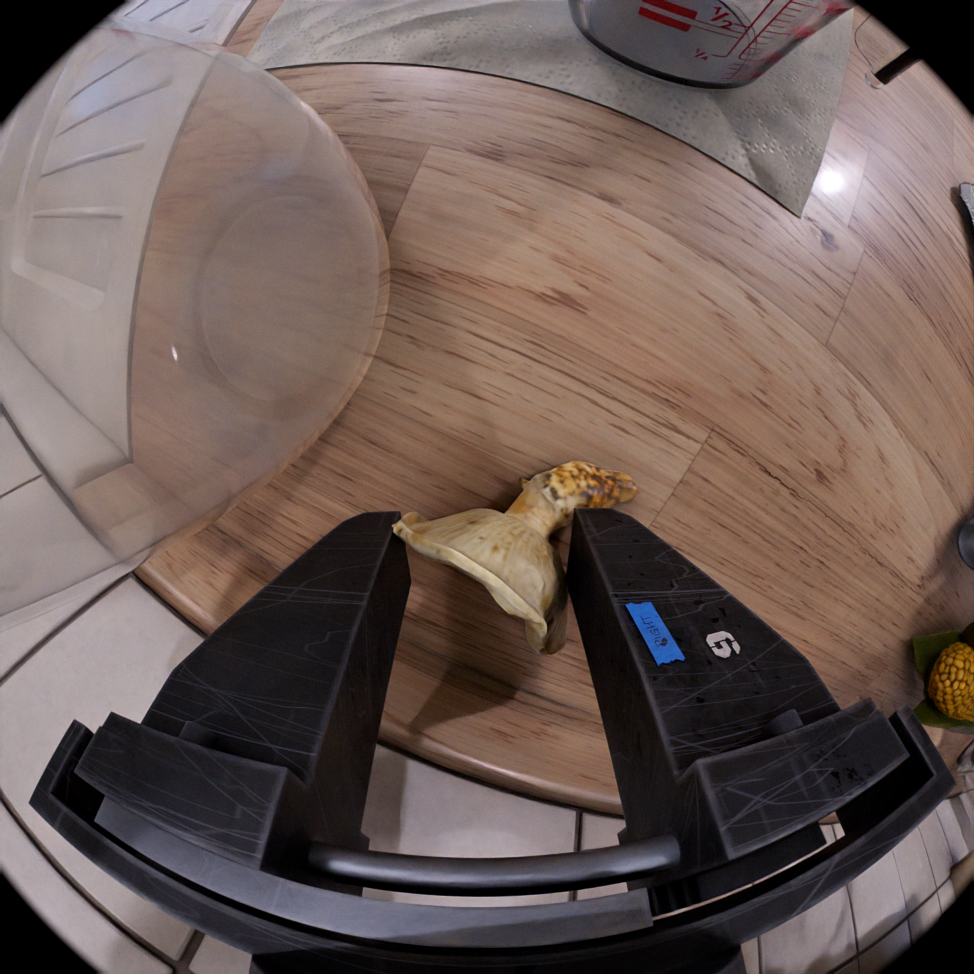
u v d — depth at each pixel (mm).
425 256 94
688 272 82
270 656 53
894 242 56
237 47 56
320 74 67
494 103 70
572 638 140
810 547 106
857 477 92
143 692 85
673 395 98
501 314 98
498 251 90
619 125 67
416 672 143
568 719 150
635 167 73
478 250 91
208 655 51
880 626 111
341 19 53
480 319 99
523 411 108
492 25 54
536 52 58
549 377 103
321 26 54
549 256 89
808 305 76
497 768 119
